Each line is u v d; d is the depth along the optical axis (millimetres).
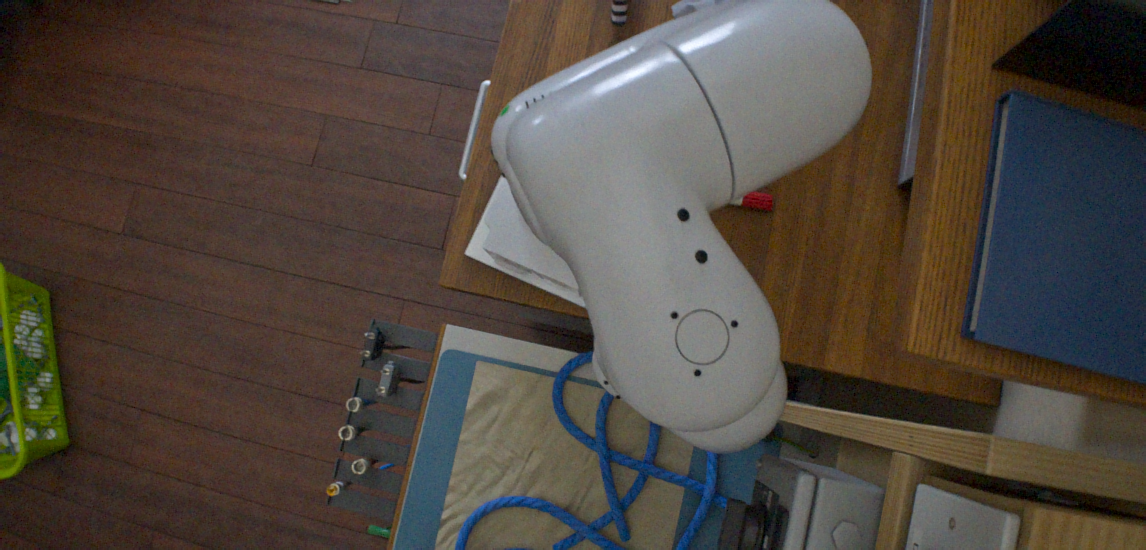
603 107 267
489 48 1563
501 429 710
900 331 273
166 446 1451
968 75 277
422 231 1505
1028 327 249
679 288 258
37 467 1451
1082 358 247
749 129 269
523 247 654
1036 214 255
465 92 1549
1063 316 249
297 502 1428
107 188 1541
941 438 330
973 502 288
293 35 1582
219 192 1531
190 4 1604
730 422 277
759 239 735
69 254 1520
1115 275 251
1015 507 265
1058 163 258
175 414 1461
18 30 1614
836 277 727
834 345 717
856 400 1129
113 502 1435
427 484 705
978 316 251
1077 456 283
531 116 278
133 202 1534
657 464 701
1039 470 282
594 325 277
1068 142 259
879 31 766
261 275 1500
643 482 688
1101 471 281
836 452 701
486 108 764
